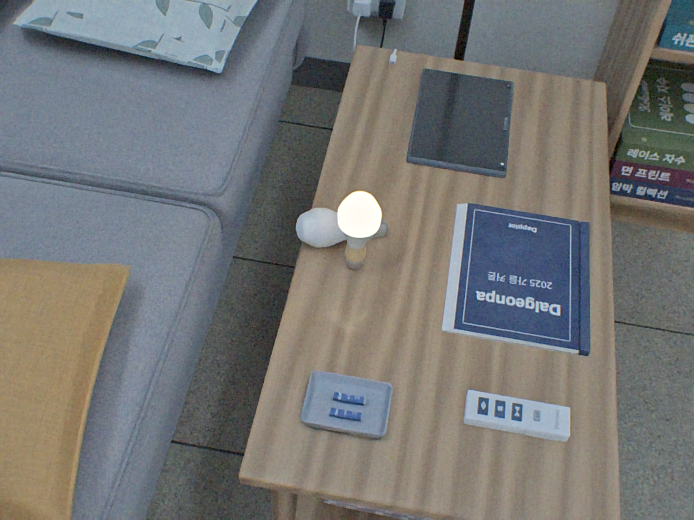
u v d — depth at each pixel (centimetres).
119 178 142.2
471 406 116.1
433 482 110.7
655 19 158.2
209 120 150.0
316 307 127.1
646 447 163.7
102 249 129.7
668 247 196.5
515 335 124.6
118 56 160.1
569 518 108.8
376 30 208.8
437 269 133.1
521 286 130.4
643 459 162.1
